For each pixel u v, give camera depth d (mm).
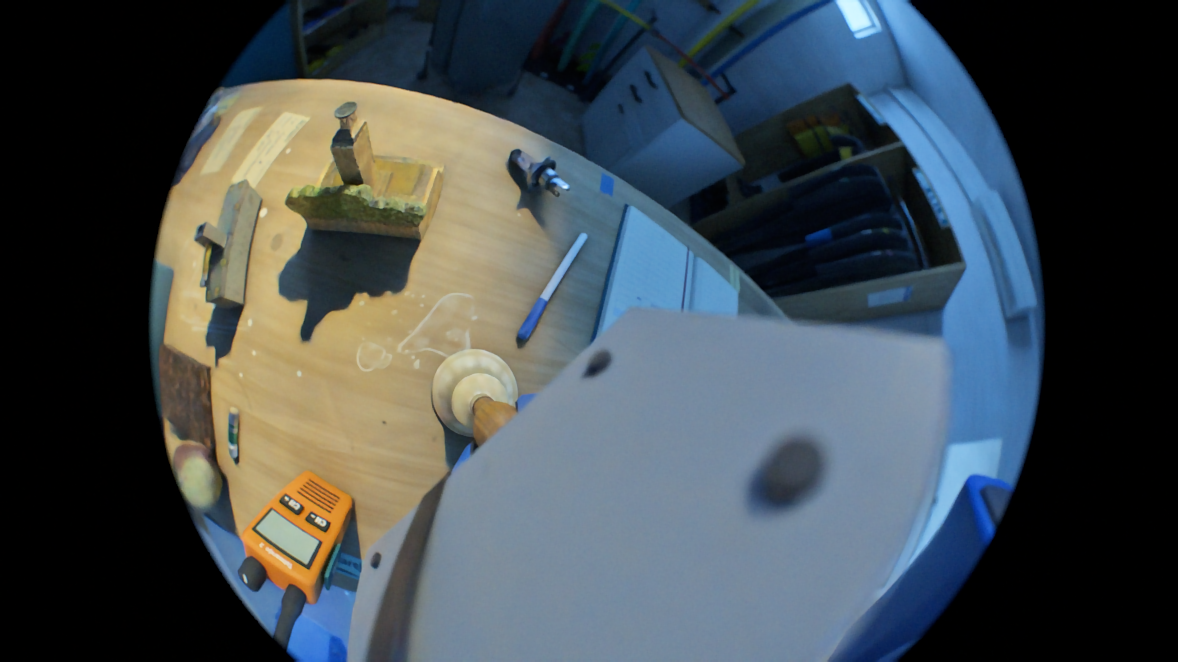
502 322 233
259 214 76
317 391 125
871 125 715
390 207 135
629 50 1409
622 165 1200
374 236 168
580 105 1532
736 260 2197
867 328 1054
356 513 121
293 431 100
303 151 102
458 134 215
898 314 837
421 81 859
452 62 718
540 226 265
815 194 1034
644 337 52
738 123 1915
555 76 1427
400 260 183
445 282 206
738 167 1183
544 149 277
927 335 625
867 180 710
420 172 171
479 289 224
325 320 137
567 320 271
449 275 209
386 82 718
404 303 184
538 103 1327
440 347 199
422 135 191
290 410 103
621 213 333
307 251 124
